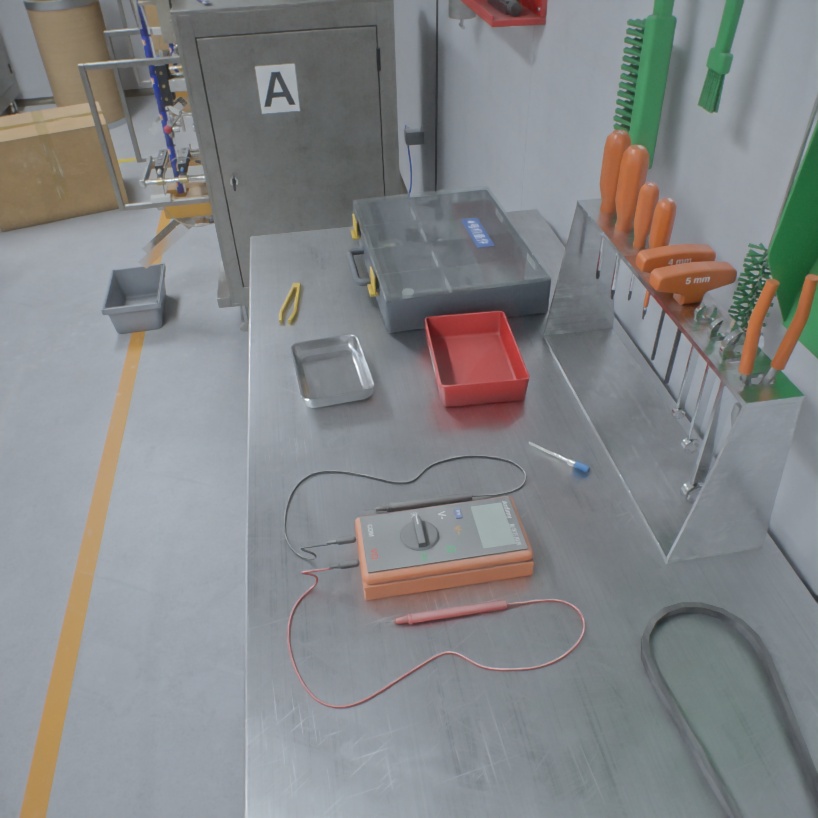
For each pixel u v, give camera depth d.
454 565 0.716
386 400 0.973
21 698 1.502
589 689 0.647
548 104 1.377
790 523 0.789
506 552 0.724
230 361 2.426
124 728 1.449
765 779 0.581
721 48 0.715
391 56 2.040
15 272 2.955
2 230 3.249
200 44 1.937
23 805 1.333
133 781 1.366
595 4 1.111
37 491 1.974
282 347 1.076
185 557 1.786
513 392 0.950
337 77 2.050
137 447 2.104
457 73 2.088
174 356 2.457
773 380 0.645
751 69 0.754
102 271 2.939
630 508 0.813
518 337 1.081
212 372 2.380
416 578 0.720
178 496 1.948
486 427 0.926
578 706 0.635
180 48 1.936
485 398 0.952
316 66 2.022
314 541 0.788
